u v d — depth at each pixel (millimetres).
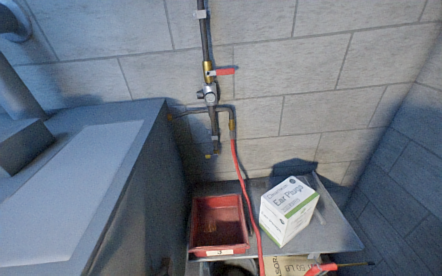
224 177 1018
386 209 906
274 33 621
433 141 687
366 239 1054
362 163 985
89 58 652
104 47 633
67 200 334
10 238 285
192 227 739
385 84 735
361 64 688
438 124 667
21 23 583
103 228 283
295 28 614
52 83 700
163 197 574
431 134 691
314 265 700
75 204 325
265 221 736
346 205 1193
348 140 892
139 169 425
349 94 755
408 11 598
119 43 627
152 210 478
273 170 997
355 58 675
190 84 715
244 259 1345
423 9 595
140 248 394
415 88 731
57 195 347
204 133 847
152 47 636
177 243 684
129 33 611
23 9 570
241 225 776
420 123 724
